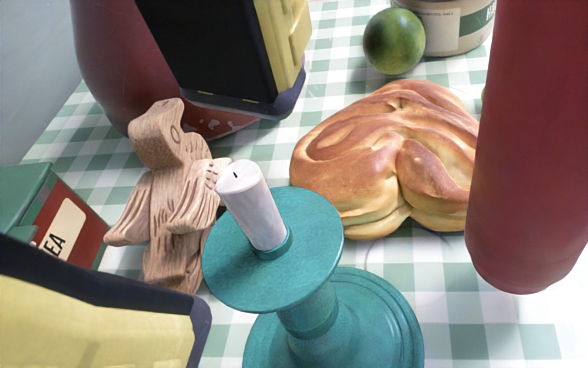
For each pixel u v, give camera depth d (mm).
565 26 94
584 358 214
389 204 257
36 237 242
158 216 240
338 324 196
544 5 95
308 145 283
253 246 134
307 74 405
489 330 230
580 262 247
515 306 236
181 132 262
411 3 362
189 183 247
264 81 69
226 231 145
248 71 68
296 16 73
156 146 239
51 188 256
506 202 150
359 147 265
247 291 129
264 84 70
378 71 393
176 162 252
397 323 230
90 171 358
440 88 303
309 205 148
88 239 283
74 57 453
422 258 263
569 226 148
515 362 218
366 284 247
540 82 108
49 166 255
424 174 247
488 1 363
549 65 103
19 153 385
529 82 111
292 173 273
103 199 335
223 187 112
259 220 120
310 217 144
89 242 284
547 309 232
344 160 257
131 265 290
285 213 147
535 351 220
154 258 231
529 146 125
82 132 396
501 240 168
